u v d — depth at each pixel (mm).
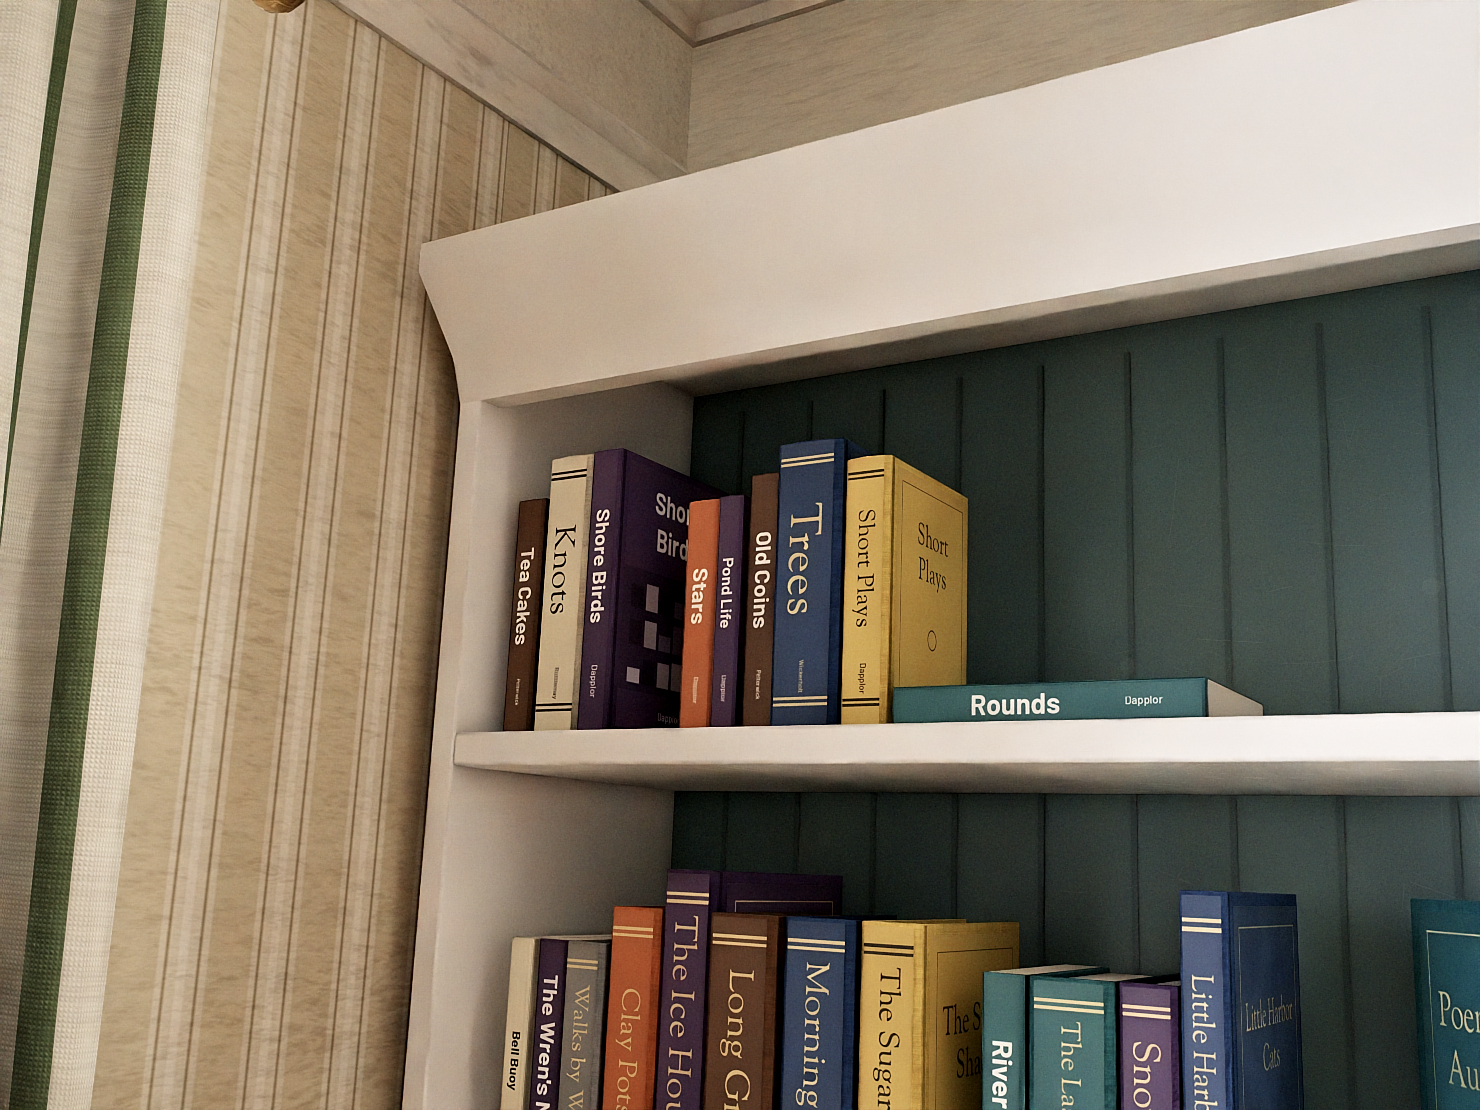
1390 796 898
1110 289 784
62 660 668
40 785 660
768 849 1122
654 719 981
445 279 994
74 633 668
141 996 810
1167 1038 722
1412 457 930
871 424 1147
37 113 651
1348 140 708
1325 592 942
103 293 703
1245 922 748
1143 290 784
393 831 979
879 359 1137
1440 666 898
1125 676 1001
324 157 973
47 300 707
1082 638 1022
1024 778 872
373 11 1012
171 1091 822
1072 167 773
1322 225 725
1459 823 875
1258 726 698
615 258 926
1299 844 921
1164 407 1023
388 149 1024
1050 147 773
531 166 1158
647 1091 877
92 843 649
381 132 1019
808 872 1100
